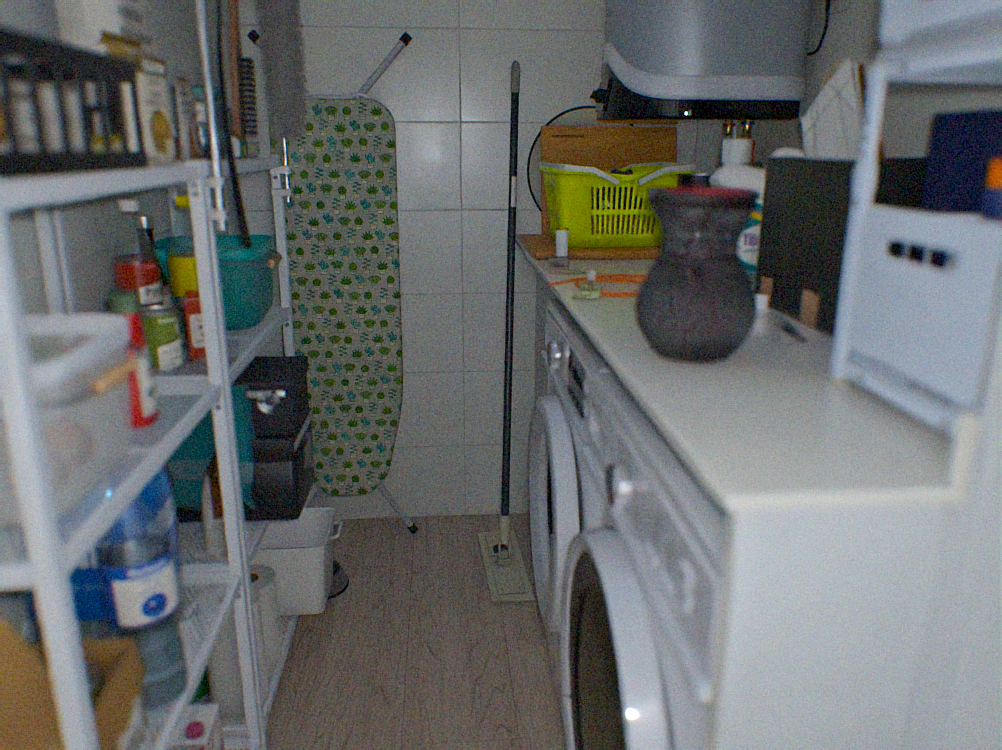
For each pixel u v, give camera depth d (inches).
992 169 29.33
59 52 30.02
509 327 88.29
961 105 52.24
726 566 25.72
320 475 92.41
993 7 24.17
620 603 35.84
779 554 25.16
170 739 39.42
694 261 36.36
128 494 34.80
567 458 56.22
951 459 24.53
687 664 28.79
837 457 26.80
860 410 31.56
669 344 37.31
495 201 91.71
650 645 34.22
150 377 42.05
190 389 49.98
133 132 40.95
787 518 24.81
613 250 72.77
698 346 36.61
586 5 86.51
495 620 80.22
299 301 87.96
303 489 63.18
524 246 81.66
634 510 37.82
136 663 37.57
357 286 88.13
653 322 37.46
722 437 28.60
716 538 27.95
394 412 91.55
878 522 25.13
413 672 72.29
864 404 32.29
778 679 26.55
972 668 23.98
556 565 55.37
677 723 31.73
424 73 87.13
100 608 42.15
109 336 33.96
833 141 47.67
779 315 49.07
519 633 78.10
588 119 89.77
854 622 26.15
